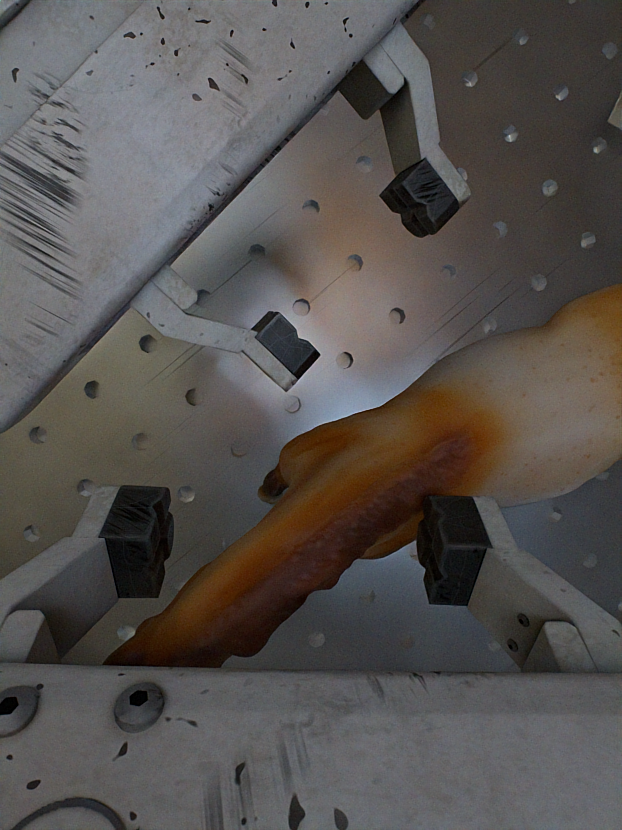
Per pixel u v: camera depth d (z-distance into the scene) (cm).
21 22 10.8
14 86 11.0
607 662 8.0
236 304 38.0
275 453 39.0
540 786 5.9
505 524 10.7
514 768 6.0
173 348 37.8
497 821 5.6
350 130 37.9
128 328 37.4
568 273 40.1
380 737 6.2
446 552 10.2
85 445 37.7
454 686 6.9
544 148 39.3
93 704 6.4
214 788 5.7
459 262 39.3
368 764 6.0
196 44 11.5
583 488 41.4
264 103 12.0
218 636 9.5
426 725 6.4
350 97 14.9
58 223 11.5
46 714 6.2
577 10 38.8
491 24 38.3
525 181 39.3
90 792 5.6
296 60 12.0
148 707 6.2
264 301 38.2
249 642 9.7
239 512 39.0
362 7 12.1
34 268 11.6
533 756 6.1
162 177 11.8
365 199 38.3
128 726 6.1
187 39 11.4
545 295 40.1
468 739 6.2
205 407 38.3
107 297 12.1
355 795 5.7
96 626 38.6
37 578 8.8
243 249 37.8
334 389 39.1
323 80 12.3
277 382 14.4
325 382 39.0
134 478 38.2
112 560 10.2
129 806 5.5
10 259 11.4
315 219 38.1
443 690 6.8
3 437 37.1
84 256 11.8
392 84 13.4
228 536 40.3
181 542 38.8
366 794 5.7
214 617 9.7
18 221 11.3
